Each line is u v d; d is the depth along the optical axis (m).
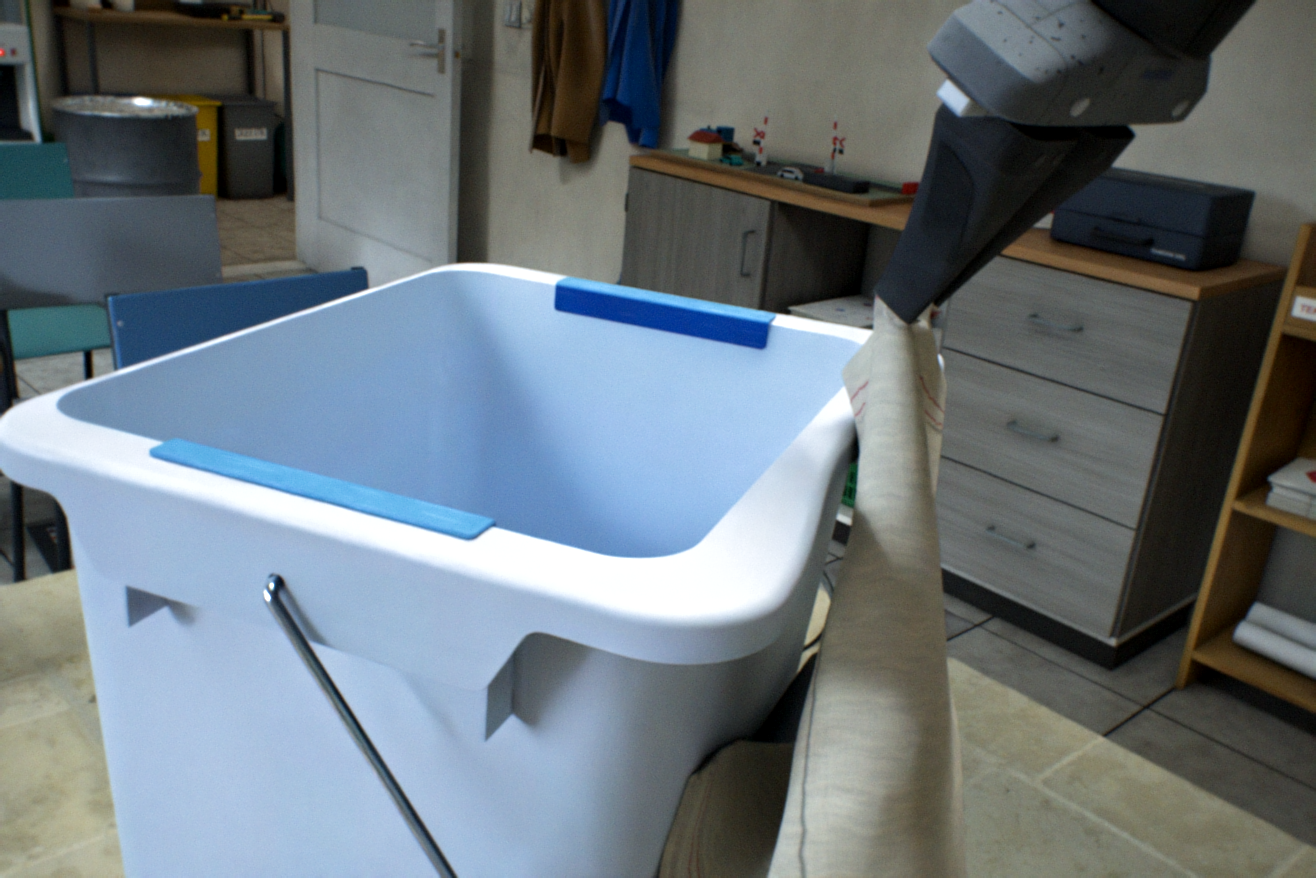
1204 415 2.486
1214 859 0.779
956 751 0.476
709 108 3.657
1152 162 2.713
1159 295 2.331
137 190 4.169
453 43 4.243
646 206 3.329
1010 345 2.584
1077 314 2.460
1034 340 2.541
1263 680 2.441
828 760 0.402
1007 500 2.660
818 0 3.294
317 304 1.959
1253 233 2.586
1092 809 0.816
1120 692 2.542
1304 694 2.404
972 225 0.357
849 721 0.403
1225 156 2.599
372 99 4.710
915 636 0.405
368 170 4.828
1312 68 2.449
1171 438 2.408
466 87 4.536
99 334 2.752
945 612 2.808
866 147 3.265
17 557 2.492
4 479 3.066
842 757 0.400
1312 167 2.481
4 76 4.106
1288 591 2.669
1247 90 2.544
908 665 0.404
